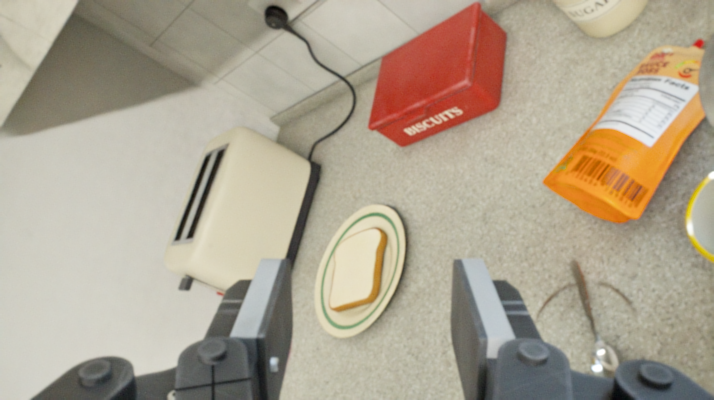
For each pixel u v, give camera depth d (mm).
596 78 700
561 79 744
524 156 739
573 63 739
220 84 1285
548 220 670
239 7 1042
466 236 760
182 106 1294
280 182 1060
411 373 737
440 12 941
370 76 1123
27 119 1095
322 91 1209
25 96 1100
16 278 1036
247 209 1013
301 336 959
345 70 1136
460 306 133
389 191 934
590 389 102
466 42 804
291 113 1312
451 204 808
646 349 527
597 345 554
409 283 808
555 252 645
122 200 1175
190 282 1003
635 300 553
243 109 1374
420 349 742
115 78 1213
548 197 683
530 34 825
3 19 667
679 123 562
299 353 943
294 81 1210
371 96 1104
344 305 858
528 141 744
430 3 928
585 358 568
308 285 1005
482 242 734
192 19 1104
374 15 982
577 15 696
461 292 132
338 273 904
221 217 984
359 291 844
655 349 521
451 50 824
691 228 443
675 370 98
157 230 1208
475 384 114
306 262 1041
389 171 957
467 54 791
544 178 699
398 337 782
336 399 827
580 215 639
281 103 1298
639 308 547
